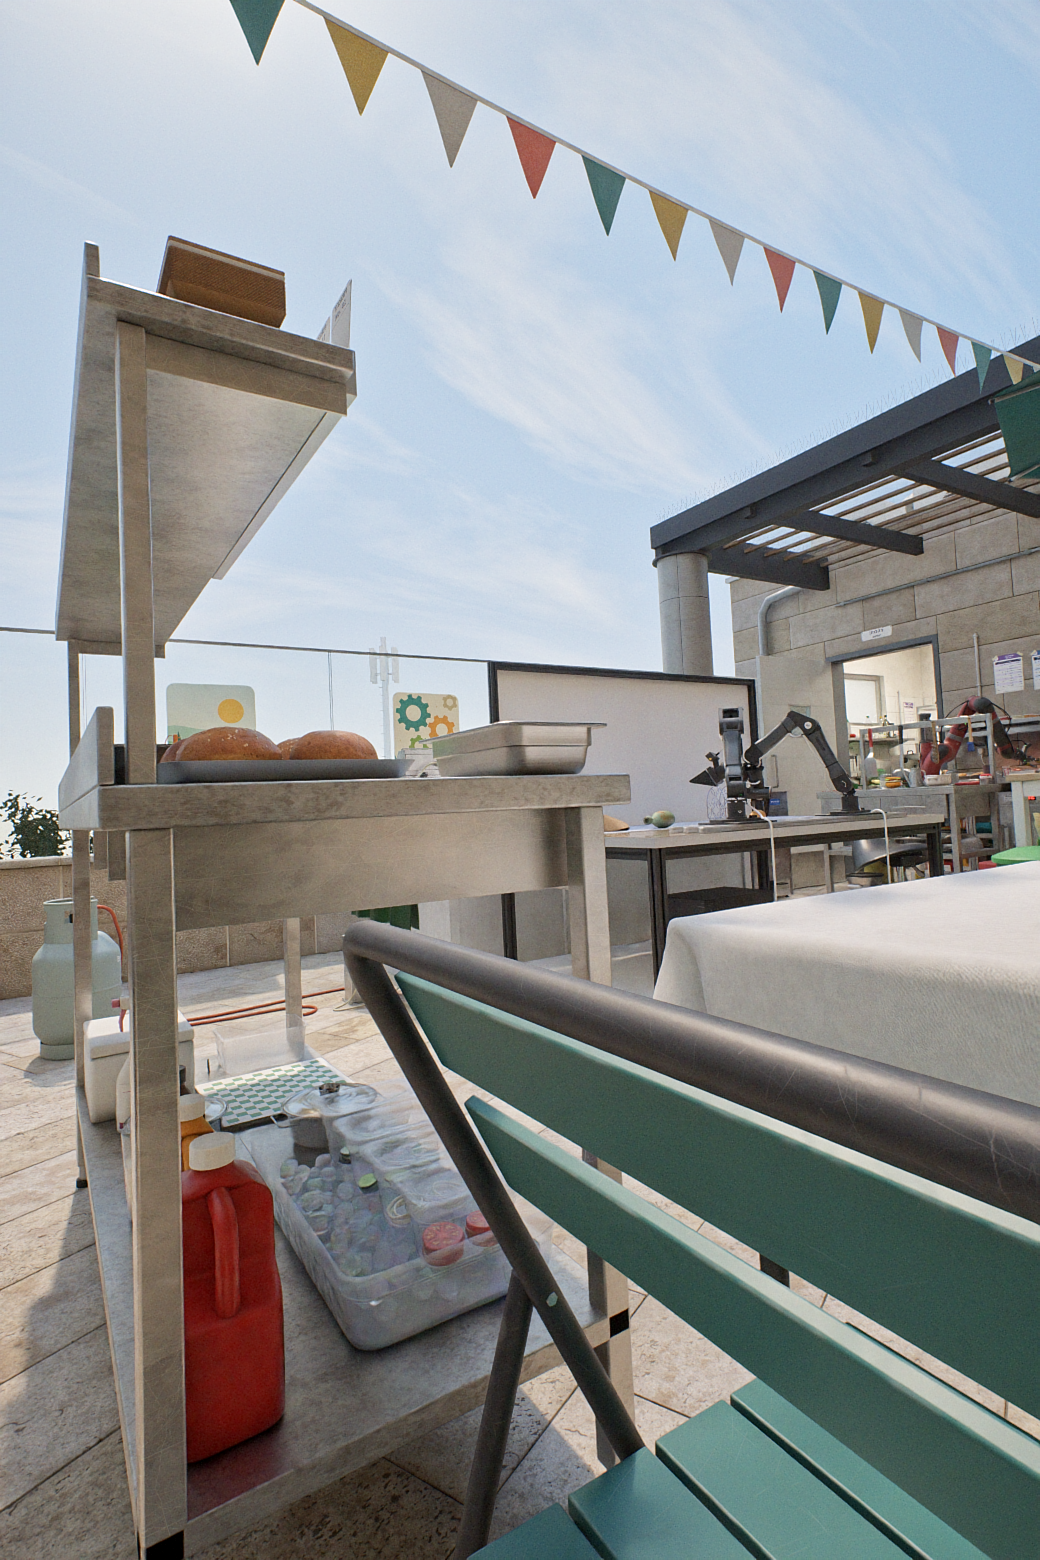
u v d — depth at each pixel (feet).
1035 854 9.910
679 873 12.625
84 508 3.795
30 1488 3.394
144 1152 2.301
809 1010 2.048
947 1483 0.756
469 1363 2.891
